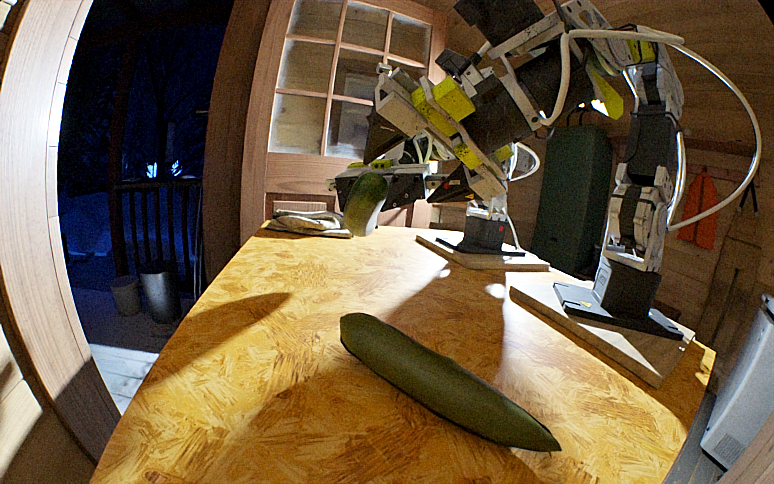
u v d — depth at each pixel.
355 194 0.274
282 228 0.622
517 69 0.170
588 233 2.044
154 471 0.069
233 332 0.203
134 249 1.493
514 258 0.558
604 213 2.050
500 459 0.110
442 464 0.110
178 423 0.103
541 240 2.500
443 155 0.464
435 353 0.156
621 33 0.093
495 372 0.190
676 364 0.161
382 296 0.322
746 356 0.413
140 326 1.247
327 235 0.617
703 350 0.180
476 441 0.124
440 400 0.131
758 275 0.516
